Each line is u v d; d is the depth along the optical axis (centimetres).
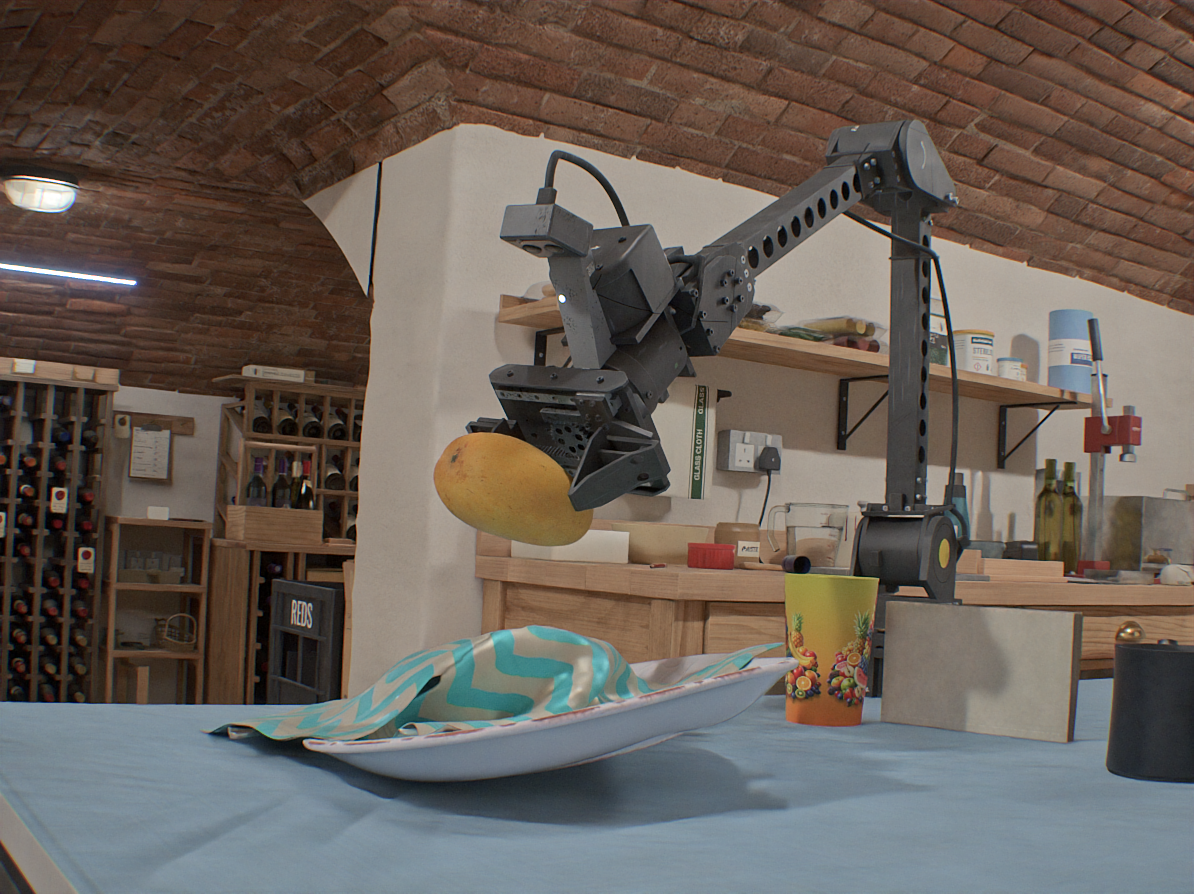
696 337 96.0
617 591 218.1
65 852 52.8
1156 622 282.4
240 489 478.4
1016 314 353.1
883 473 322.8
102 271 448.1
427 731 70.1
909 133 124.9
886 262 325.1
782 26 263.7
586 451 84.7
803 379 308.1
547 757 68.3
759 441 293.9
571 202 272.6
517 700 78.8
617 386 84.6
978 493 342.8
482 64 250.0
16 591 478.9
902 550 131.5
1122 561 335.3
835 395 314.0
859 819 72.2
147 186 386.8
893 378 134.9
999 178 324.7
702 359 291.4
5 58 261.4
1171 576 293.7
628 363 90.5
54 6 233.2
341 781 74.9
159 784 69.2
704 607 211.2
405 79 258.8
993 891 56.4
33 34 245.1
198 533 501.2
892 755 96.2
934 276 334.5
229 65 273.1
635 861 60.3
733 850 63.5
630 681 90.3
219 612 487.2
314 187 315.6
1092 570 291.4
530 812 70.1
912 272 134.2
